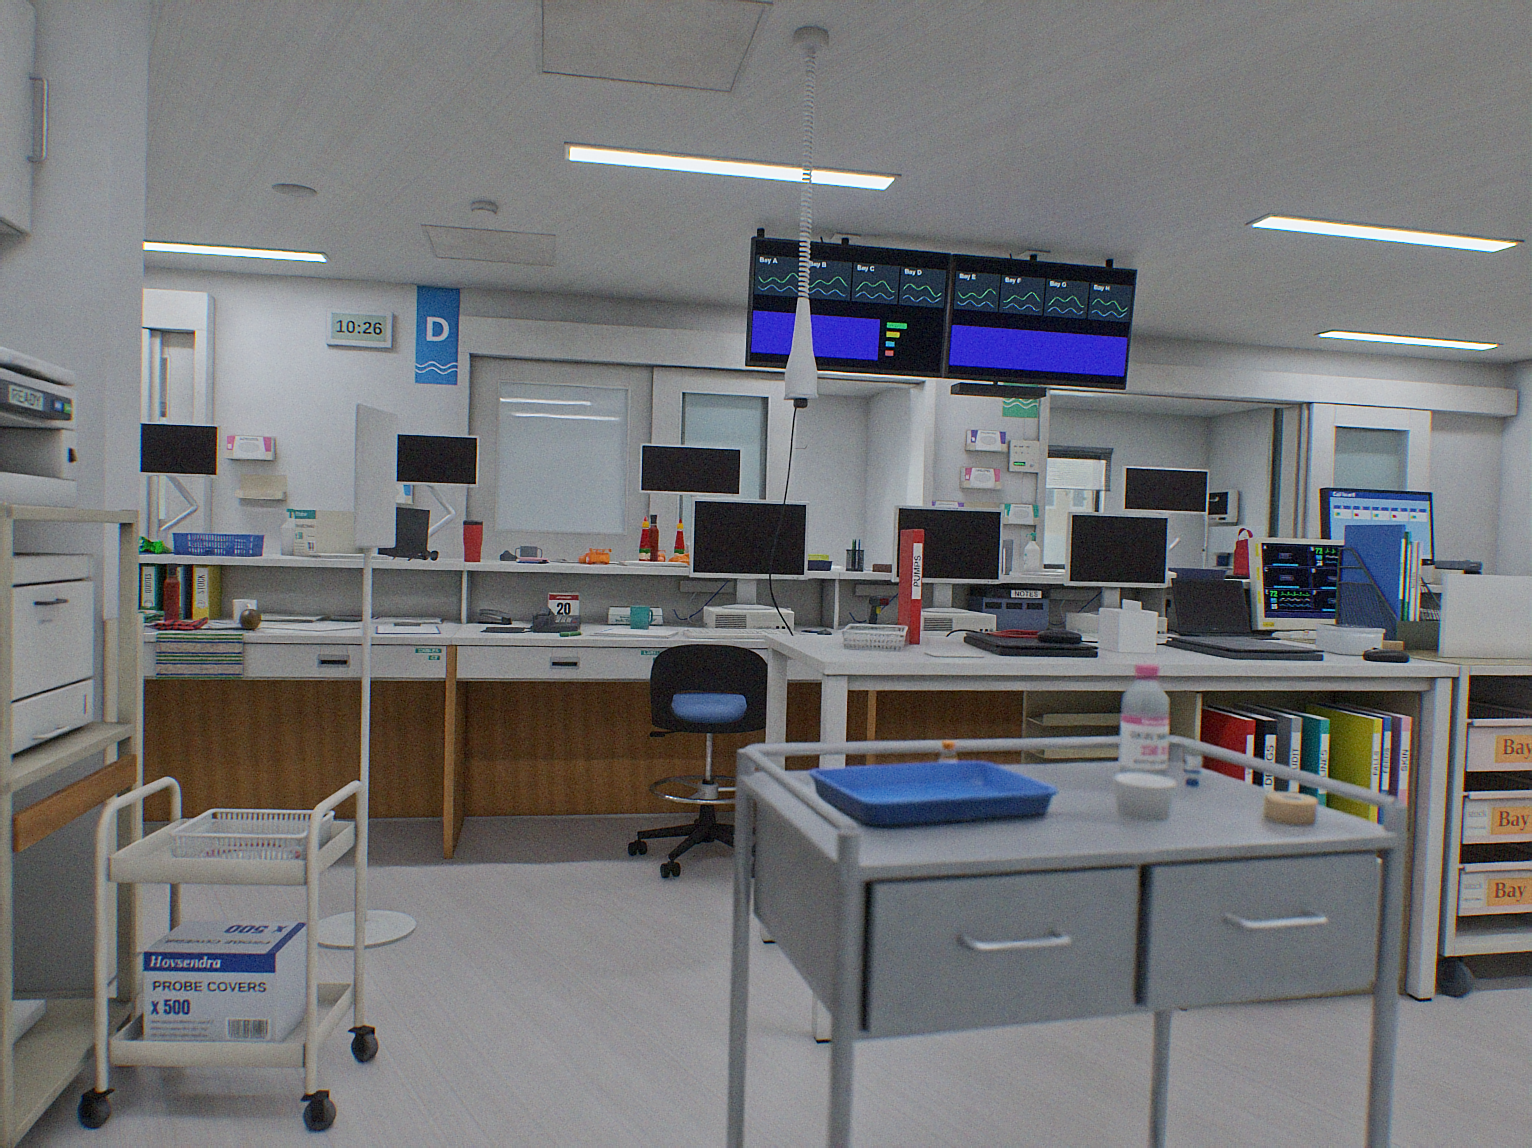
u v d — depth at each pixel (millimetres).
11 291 2433
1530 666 2921
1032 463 7135
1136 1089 2399
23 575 1955
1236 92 3393
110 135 2461
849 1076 1042
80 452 2474
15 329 2438
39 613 2021
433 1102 2258
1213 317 6640
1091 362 5297
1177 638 3174
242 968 2181
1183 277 5703
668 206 4756
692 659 3788
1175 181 4231
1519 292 5759
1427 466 7606
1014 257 5421
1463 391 7626
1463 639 3052
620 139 3967
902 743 1481
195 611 4300
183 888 3540
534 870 3860
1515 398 7714
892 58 3238
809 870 1199
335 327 6267
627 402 6621
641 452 5155
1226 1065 2522
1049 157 4019
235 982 2182
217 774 4319
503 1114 2221
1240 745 2773
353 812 4425
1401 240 4847
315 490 6316
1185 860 1132
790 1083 2388
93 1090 2119
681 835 4038
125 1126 2121
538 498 6539
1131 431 11268
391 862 3899
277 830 2409
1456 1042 2666
